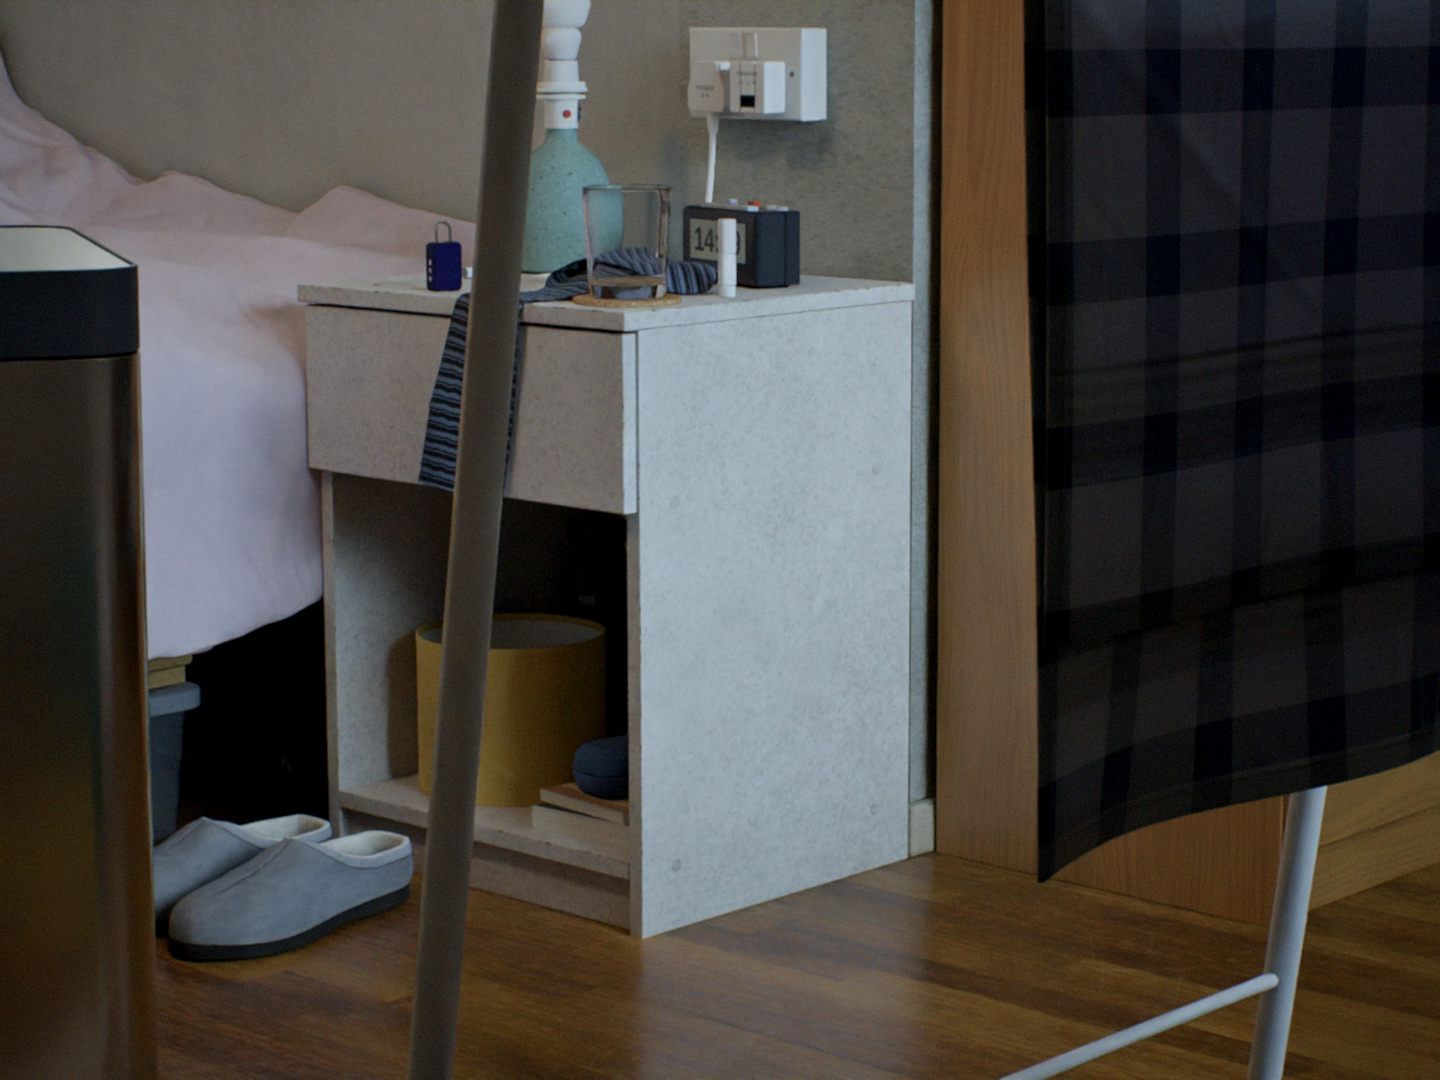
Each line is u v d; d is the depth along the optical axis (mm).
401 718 3114
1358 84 947
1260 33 904
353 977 2697
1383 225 965
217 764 3237
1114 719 906
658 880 2811
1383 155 961
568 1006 2618
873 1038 2535
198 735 3322
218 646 3786
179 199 3656
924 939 2802
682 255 3196
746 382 2825
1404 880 2985
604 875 2847
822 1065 2471
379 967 2725
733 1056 2492
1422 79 969
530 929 2835
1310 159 934
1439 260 986
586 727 3024
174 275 3094
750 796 2889
